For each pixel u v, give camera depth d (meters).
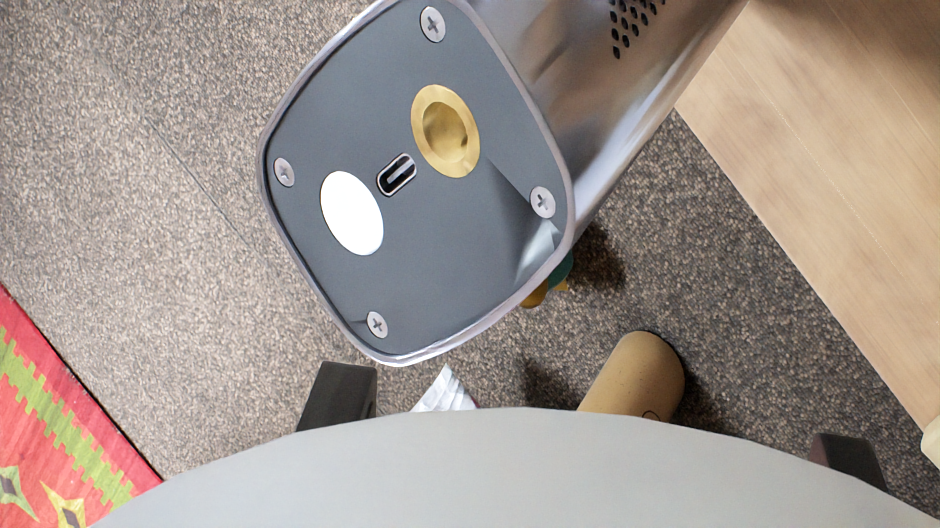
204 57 1.487
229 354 1.739
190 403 1.846
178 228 1.666
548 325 1.403
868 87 0.298
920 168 0.300
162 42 1.513
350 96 0.175
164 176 1.630
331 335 1.606
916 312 0.319
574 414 0.056
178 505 0.052
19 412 2.118
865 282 0.323
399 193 0.179
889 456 1.248
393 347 0.195
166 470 1.968
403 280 0.187
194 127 1.555
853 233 0.318
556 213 0.166
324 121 0.180
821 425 1.274
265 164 0.190
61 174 1.745
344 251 0.190
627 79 0.176
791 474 0.054
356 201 0.184
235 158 1.543
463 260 0.178
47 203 1.795
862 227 0.316
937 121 0.293
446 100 0.166
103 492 2.097
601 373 1.298
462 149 0.174
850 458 0.085
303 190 0.189
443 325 0.187
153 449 1.959
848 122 0.304
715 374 1.313
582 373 1.411
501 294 0.178
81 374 1.965
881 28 0.289
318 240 0.192
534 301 1.226
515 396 1.484
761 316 1.249
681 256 1.265
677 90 0.193
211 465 0.057
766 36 0.305
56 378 2.002
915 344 0.324
